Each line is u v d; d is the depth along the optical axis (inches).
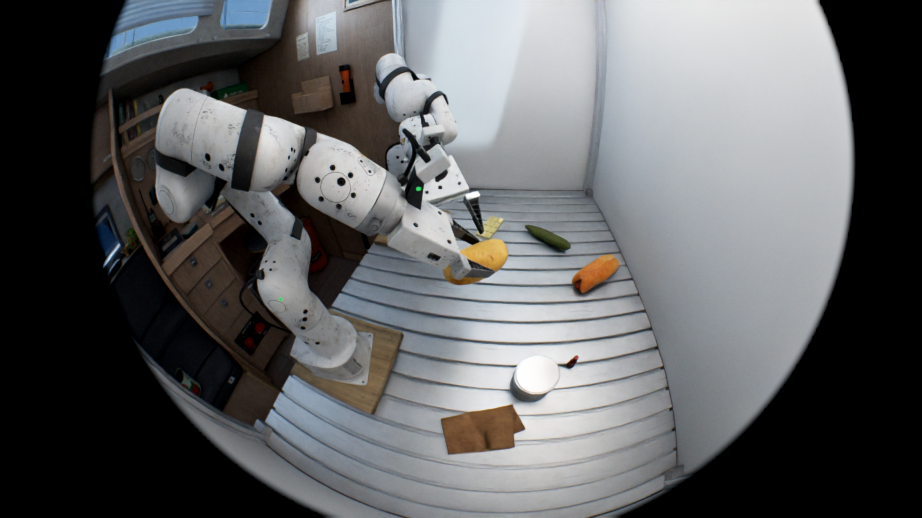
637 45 19.21
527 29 29.44
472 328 17.22
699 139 11.67
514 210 33.88
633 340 13.22
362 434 7.19
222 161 5.39
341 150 8.28
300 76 41.66
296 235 11.74
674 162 14.96
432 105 19.07
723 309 6.48
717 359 4.79
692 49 10.93
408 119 18.76
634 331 14.08
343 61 39.37
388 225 9.49
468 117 35.81
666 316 12.25
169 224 17.96
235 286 24.46
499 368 13.54
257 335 25.30
